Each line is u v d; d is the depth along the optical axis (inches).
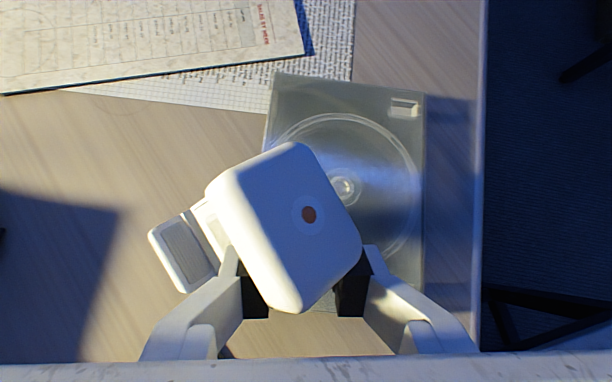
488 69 44.88
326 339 9.08
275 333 9.02
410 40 11.77
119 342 8.69
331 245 3.10
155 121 10.31
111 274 9.10
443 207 10.29
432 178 10.50
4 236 9.14
